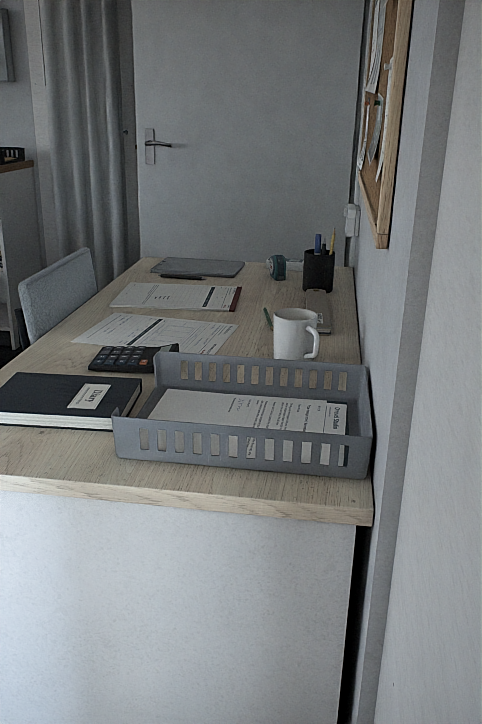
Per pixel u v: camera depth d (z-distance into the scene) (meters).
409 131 0.720
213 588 0.893
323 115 2.775
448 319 0.532
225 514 0.848
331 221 2.923
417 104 0.664
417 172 0.626
